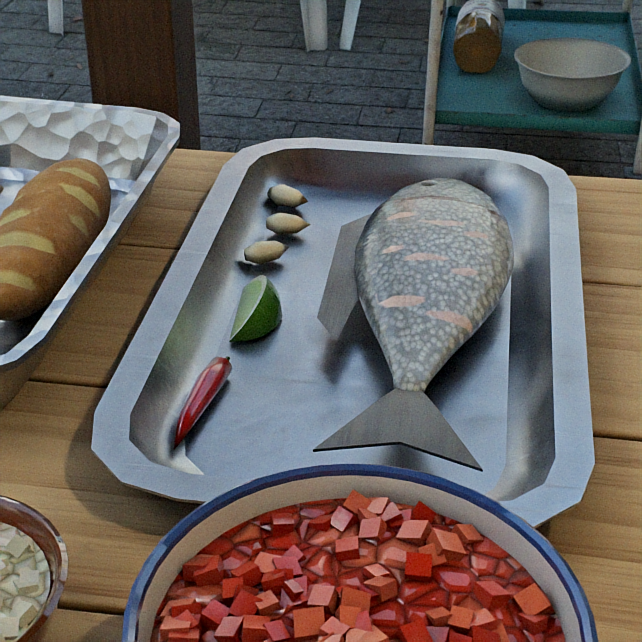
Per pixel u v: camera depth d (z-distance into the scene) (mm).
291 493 424
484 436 541
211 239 655
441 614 370
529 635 373
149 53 1830
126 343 607
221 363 570
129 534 487
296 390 570
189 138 1964
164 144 707
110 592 460
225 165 737
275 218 697
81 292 624
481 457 528
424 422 519
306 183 756
